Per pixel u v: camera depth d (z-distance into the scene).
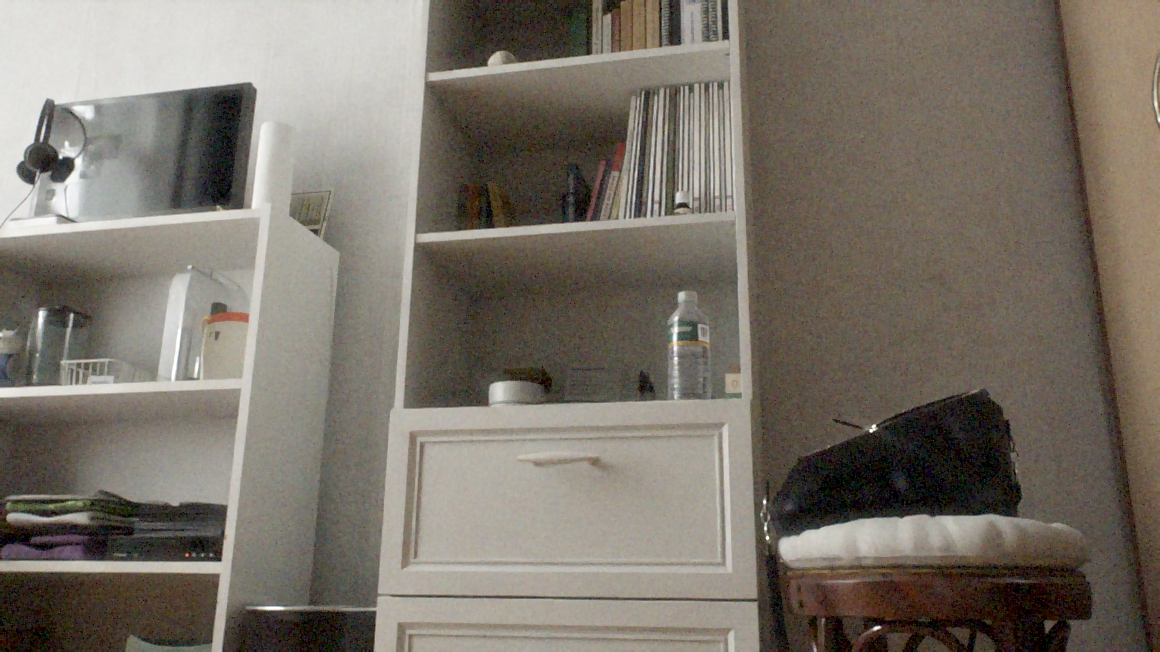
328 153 2.172
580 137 1.960
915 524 1.143
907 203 1.846
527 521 1.470
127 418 2.021
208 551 1.646
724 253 1.697
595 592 1.410
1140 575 1.523
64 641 1.935
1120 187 1.528
